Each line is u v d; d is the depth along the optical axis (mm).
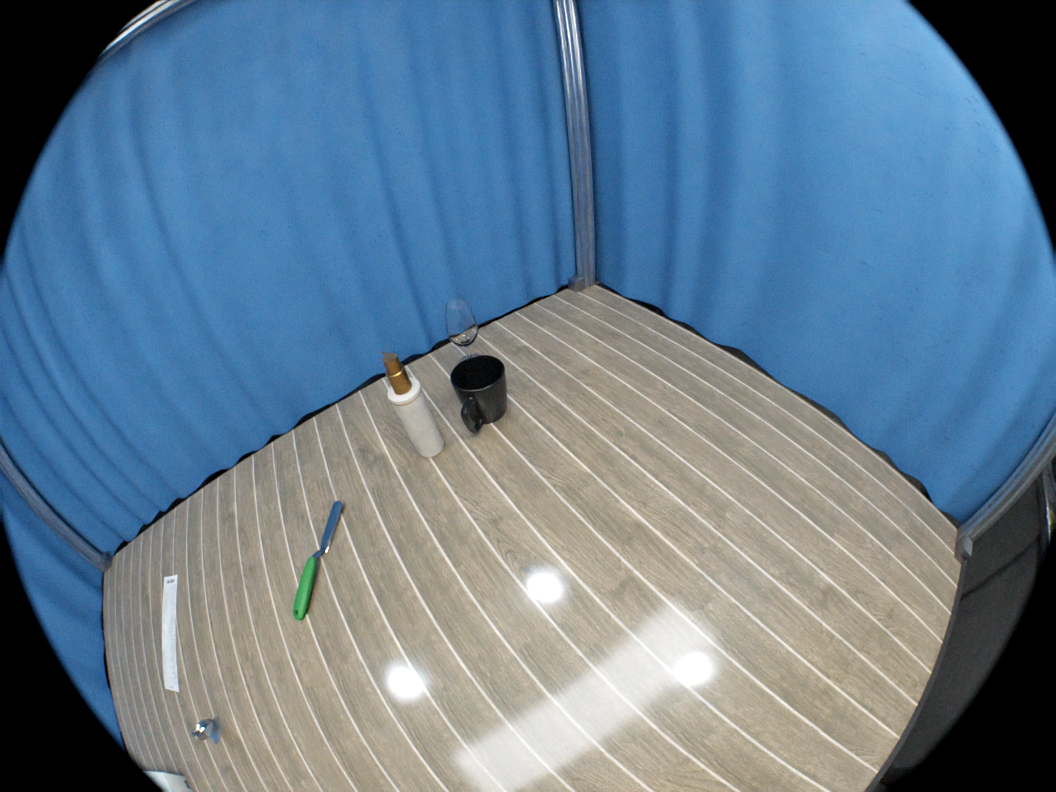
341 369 716
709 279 683
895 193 245
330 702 275
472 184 674
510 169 698
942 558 225
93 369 268
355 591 414
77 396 244
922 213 213
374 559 455
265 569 428
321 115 403
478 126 593
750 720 213
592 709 279
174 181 276
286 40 253
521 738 257
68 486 221
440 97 510
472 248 770
